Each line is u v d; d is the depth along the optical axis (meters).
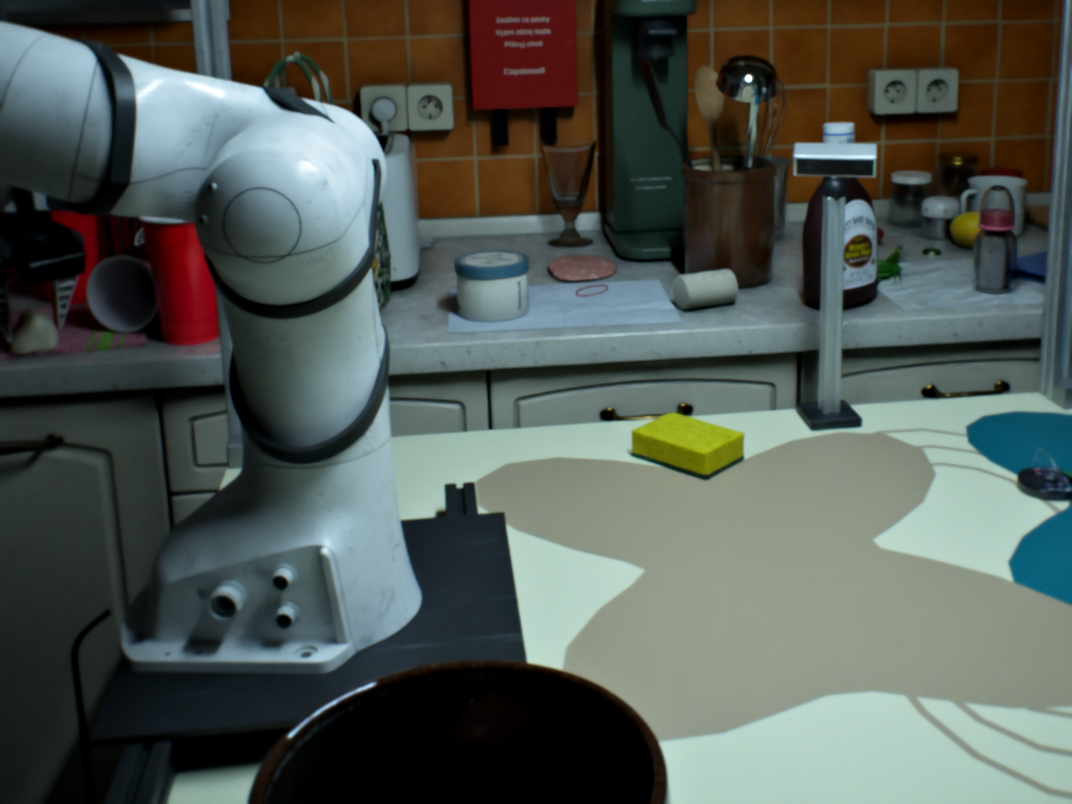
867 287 1.645
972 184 2.022
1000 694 0.915
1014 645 0.978
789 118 2.131
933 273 1.805
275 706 0.854
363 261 0.859
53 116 0.836
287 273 0.801
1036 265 1.789
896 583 1.076
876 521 1.191
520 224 2.101
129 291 1.661
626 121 1.963
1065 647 0.974
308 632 0.913
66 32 1.957
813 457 1.342
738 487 1.272
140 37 1.973
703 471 1.289
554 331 1.568
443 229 2.085
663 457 1.322
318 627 0.912
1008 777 0.824
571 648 0.985
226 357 1.343
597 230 2.111
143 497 1.545
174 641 0.917
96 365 1.482
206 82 0.904
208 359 1.497
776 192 2.006
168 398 1.522
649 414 1.576
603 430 1.428
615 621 1.023
